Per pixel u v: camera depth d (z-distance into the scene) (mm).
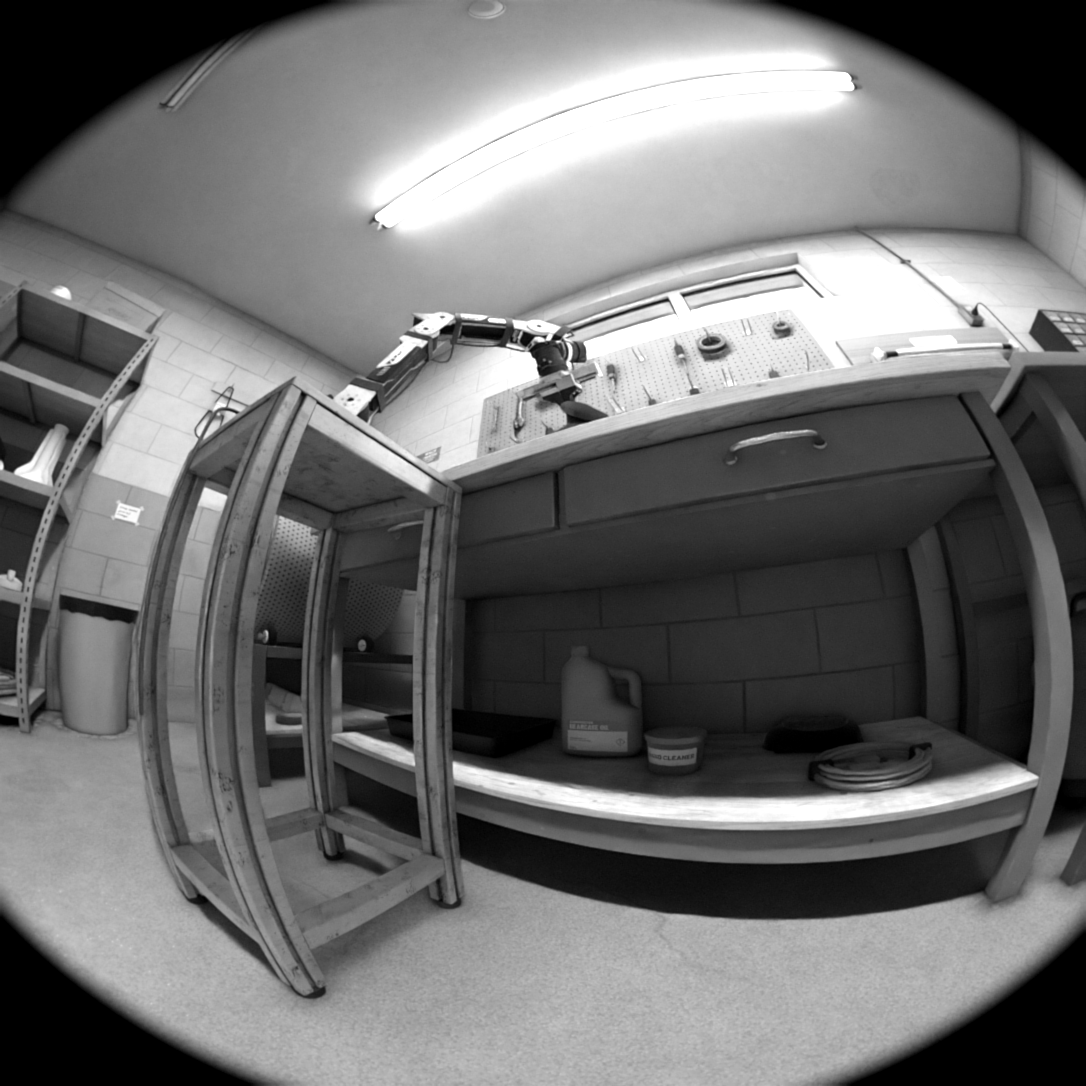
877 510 470
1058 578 198
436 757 450
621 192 1036
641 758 684
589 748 717
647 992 159
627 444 557
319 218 1006
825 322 980
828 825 280
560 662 1176
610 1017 118
